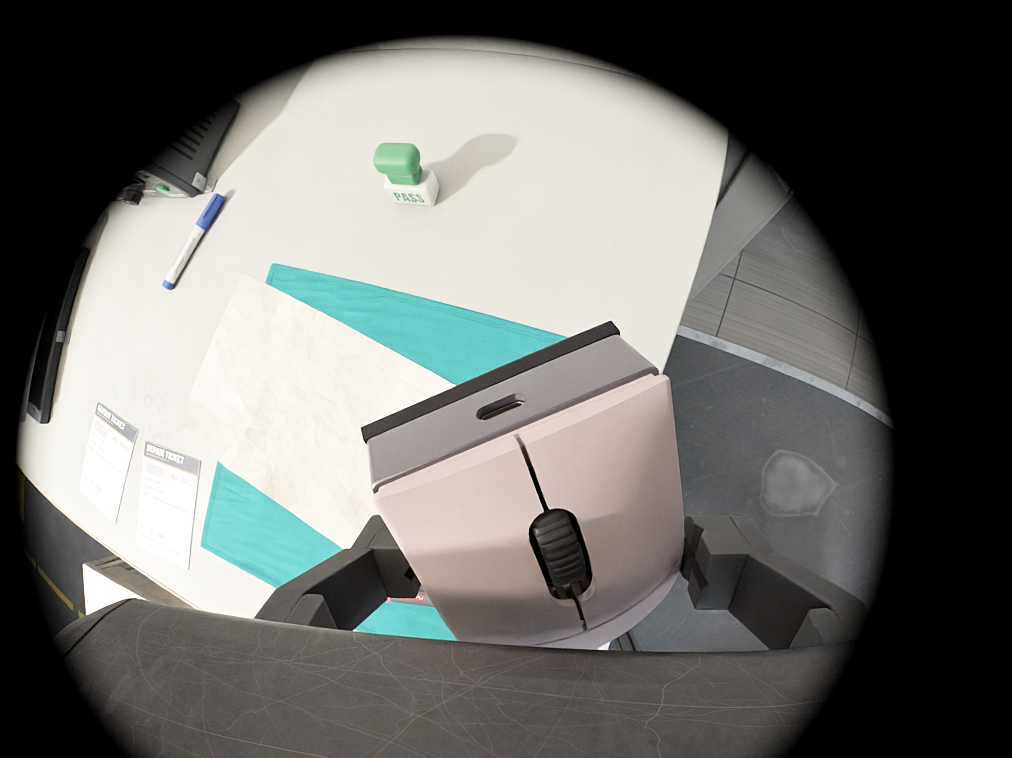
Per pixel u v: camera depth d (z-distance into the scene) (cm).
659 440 6.5
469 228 35.5
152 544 47.6
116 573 66.9
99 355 48.2
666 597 116.0
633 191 31.9
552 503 6.5
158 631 6.5
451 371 36.9
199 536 45.7
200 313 43.3
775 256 100.6
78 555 179.2
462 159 35.1
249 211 40.9
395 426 7.5
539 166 33.5
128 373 46.9
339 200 38.3
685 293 31.7
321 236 39.0
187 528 45.8
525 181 34.0
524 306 35.0
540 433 6.1
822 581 6.4
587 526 6.8
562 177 33.2
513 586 7.4
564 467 6.3
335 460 40.3
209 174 42.0
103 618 6.8
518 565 7.1
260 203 40.5
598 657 5.3
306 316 39.8
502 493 6.4
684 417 111.1
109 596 64.2
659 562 8.1
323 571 8.8
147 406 46.3
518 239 34.6
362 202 37.7
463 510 6.5
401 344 37.8
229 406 42.8
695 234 31.0
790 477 105.0
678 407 111.3
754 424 106.5
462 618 8.3
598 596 7.8
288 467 41.7
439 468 6.3
